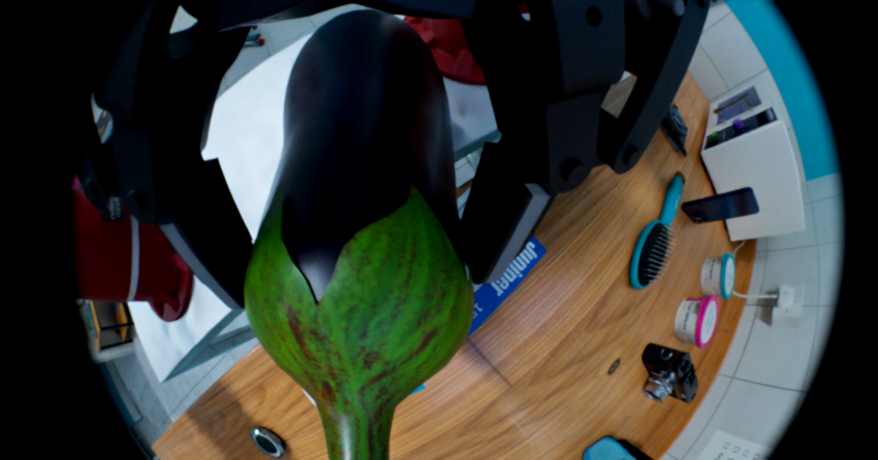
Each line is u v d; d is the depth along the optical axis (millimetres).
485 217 64
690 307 240
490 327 215
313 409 173
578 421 217
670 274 267
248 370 163
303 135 60
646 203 270
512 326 219
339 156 52
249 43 1037
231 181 202
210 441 114
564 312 229
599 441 211
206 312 174
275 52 1073
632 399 234
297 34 1114
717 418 141
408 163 60
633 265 240
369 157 54
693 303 240
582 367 226
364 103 67
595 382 227
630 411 232
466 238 77
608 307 240
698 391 225
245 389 157
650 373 236
